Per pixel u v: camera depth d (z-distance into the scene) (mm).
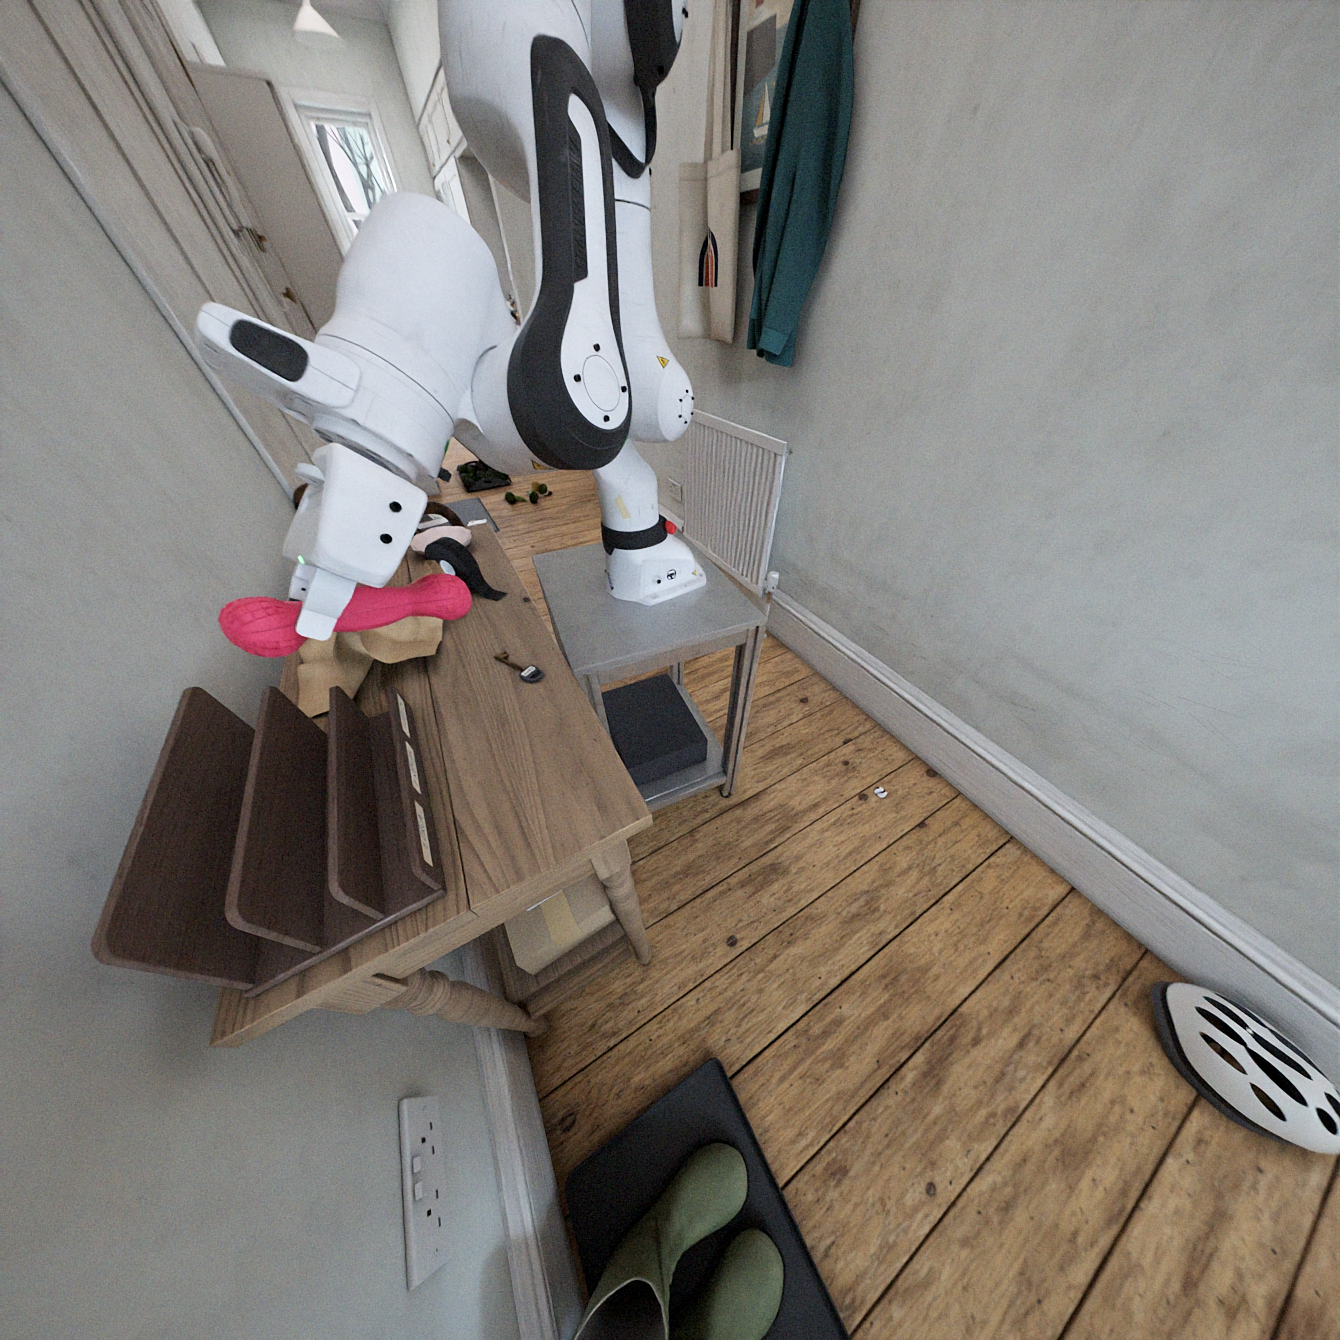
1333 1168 744
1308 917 751
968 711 1192
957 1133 770
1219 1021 807
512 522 2775
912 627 1252
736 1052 852
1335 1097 710
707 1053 851
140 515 443
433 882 319
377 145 4124
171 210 901
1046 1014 895
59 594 325
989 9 692
